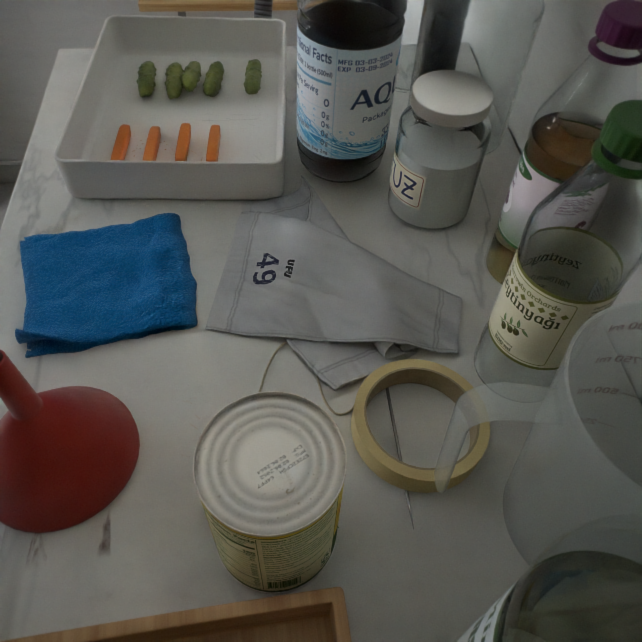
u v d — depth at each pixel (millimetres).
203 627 321
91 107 617
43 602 348
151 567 361
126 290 485
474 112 456
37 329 457
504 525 382
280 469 295
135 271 499
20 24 1560
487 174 597
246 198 559
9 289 490
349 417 426
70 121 561
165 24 689
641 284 436
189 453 406
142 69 657
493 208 566
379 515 383
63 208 551
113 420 394
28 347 456
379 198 571
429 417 427
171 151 602
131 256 504
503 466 406
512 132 644
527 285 356
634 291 445
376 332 453
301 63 505
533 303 359
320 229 502
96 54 635
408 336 454
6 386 320
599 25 356
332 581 358
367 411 429
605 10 351
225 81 683
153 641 328
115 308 470
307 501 285
